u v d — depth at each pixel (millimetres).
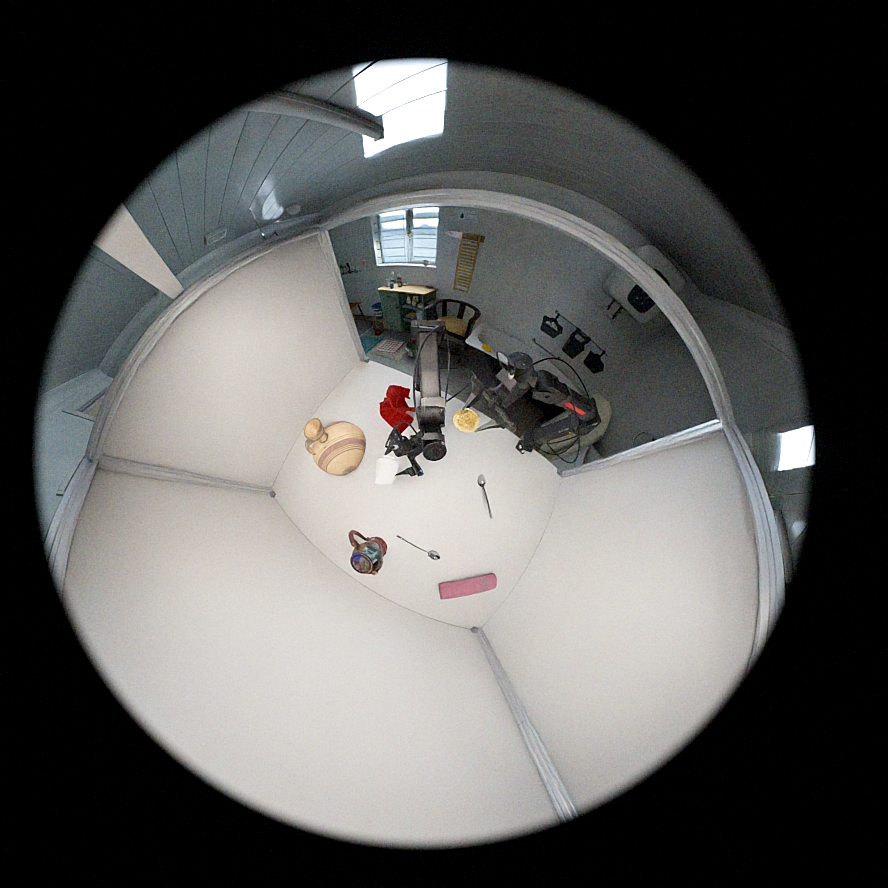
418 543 583
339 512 605
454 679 154
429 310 1340
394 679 129
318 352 528
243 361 236
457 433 708
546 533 565
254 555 238
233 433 307
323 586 361
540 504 625
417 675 157
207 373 136
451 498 635
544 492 640
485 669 195
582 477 496
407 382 778
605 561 197
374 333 2152
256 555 245
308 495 616
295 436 671
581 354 974
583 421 328
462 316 1543
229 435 291
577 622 145
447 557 568
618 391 689
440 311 1666
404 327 1955
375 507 618
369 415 724
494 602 491
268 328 251
